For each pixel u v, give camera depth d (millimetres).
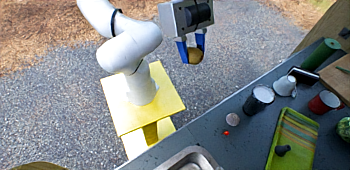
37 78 1844
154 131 1324
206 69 2043
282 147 642
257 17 2638
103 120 1645
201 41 468
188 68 2035
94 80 1873
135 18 2453
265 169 642
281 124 729
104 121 1641
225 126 731
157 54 2121
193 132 710
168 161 642
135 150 1505
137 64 718
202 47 475
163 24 410
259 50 2264
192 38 2305
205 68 2050
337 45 786
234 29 2455
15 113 1628
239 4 2791
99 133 1578
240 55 2195
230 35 2382
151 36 643
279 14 2716
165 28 411
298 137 713
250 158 668
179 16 381
